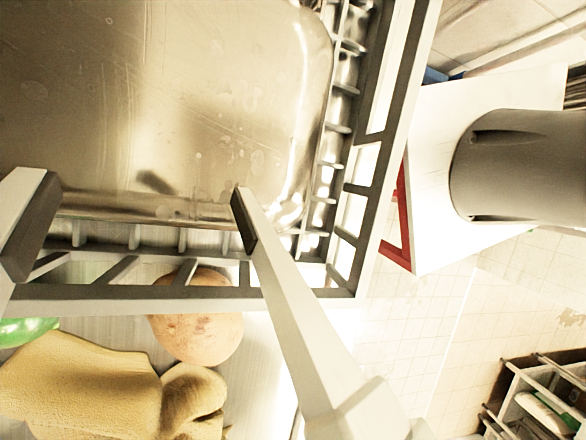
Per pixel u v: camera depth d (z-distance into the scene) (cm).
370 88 22.2
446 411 212.1
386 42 20.7
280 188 11.5
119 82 8.6
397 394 182.8
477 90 37.7
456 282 173.5
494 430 216.9
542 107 43.4
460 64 61.1
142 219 10.2
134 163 9.3
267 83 10.2
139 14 8.3
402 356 173.8
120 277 17.1
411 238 41.8
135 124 9.0
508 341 217.9
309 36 10.3
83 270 21.1
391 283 152.6
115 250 20.1
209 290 16.3
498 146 34.0
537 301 217.6
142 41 8.5
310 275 29.0
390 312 158.7
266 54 9.9
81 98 8.4
